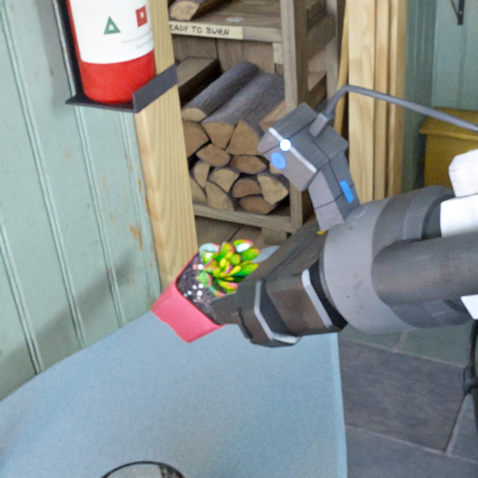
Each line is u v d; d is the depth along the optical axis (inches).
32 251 36.57
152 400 32.50
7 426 31.89
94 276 41.41
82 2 33.30
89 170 39.41
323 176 20.39
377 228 19.74
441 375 82.31
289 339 22.58
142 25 34.52
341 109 97.92
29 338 37.51
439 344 86.31
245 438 30.43
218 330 35.89
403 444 75.08
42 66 34.95
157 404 32.29
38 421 32.00
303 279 21.29
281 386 32.62
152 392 32.89
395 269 17.92
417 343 86.69
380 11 79.18
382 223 19.69
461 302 19.27
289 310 22.16
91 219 40.27
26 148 34.96
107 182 40.95
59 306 39.16
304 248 23.07
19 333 36.78
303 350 34.35
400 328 20.53
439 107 102.19
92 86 35.48
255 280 22.38
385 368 83.81
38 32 34.33
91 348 35.50
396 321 20.12
